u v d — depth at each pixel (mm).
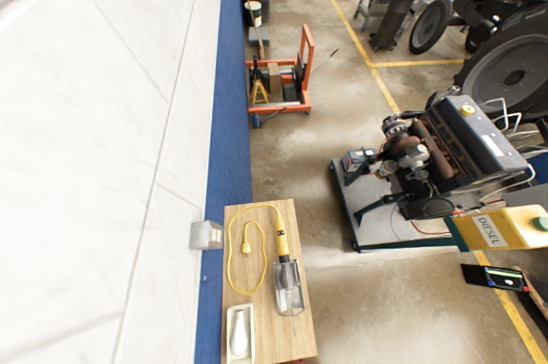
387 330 1337
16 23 144
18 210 134
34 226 142
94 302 182
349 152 1613
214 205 590
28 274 136
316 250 1579
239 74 1763
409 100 2524
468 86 2160
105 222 203
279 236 610
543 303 1345
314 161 2006
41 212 148
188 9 537
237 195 1009
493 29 2238
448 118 807
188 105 465
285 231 676
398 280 1491
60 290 155
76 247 171
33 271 139
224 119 876
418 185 991
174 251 333
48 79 162
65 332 155
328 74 2740
